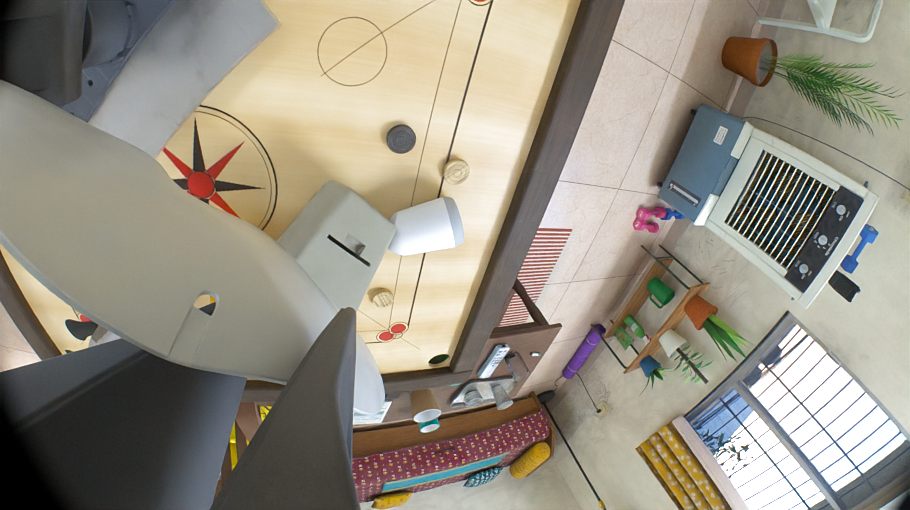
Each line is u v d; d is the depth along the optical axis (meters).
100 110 0.173
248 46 0.214
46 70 0.072
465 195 0.398
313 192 0.323
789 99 1.229
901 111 0.697
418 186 0.367
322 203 0.275
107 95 0.171
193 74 0.204
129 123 0.194
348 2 0.240
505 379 1.231
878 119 0.809
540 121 0.377
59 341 0.247
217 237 0.061
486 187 0.403
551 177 0.407
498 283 0.482
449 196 0.390
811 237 0.917
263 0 0.211
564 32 0.326
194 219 0.059
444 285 0.470
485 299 0.492
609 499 2.021
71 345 0.261
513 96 0.349
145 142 0.209
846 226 0.785
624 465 1.984
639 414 1.974
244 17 0.200
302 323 0.064
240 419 0.518
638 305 2.021
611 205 1.571
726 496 1.157
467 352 0.559
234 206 0.294
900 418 0.554
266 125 0.269
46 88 0.076
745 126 1.121
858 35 0.785
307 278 0.088
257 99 0.253
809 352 1.127
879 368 0.723
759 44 1.090
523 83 0.344
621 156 1.413
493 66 0.322
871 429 0.704
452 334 0.544
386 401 1.049
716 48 1.275
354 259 0.282
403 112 0.315
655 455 1.634
